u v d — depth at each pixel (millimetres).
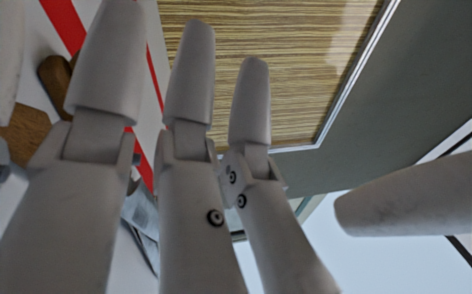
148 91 352
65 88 119
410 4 745
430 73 1024
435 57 952
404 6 746
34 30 114
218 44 623
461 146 1503
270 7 571
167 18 546
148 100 347
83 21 165
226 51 644
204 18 562
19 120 84
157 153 51
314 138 1081
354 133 1299
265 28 612
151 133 347
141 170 275
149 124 339
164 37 580
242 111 59
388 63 928
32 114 89
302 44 672
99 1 197
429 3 754
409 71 988
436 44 898
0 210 86
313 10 598
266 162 60
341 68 772
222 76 709
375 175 1871
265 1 558
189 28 57
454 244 1561
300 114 923
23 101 102
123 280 190
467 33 884
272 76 745
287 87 795
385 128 1321
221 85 735
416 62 954
